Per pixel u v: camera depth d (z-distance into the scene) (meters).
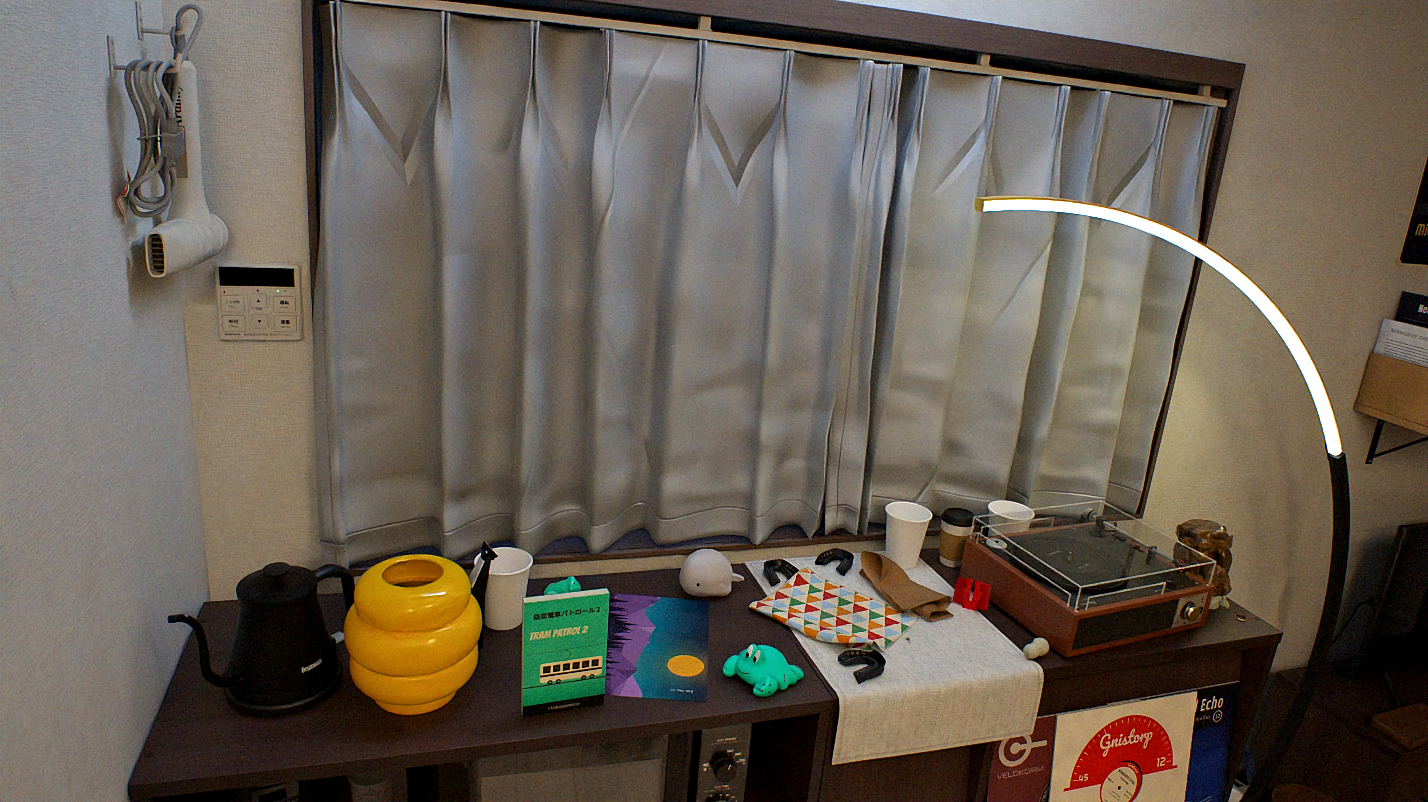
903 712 1.333
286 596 1.136
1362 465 2.254
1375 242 2.033
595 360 1.508
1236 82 1.765
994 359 1.788
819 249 1.638
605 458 1.561
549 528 1.615
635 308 1.555
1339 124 1.894
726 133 1.503
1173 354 1.937
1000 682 1.383
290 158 1.298
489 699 1.227
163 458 1.202
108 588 0.978
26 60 0.775
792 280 1.616
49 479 0.825
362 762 1.093
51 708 0.814
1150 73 1.696
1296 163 1.888
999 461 1.830
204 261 1.303
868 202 1.602
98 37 0.955
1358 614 2.442
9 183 0.745
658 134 1.478
